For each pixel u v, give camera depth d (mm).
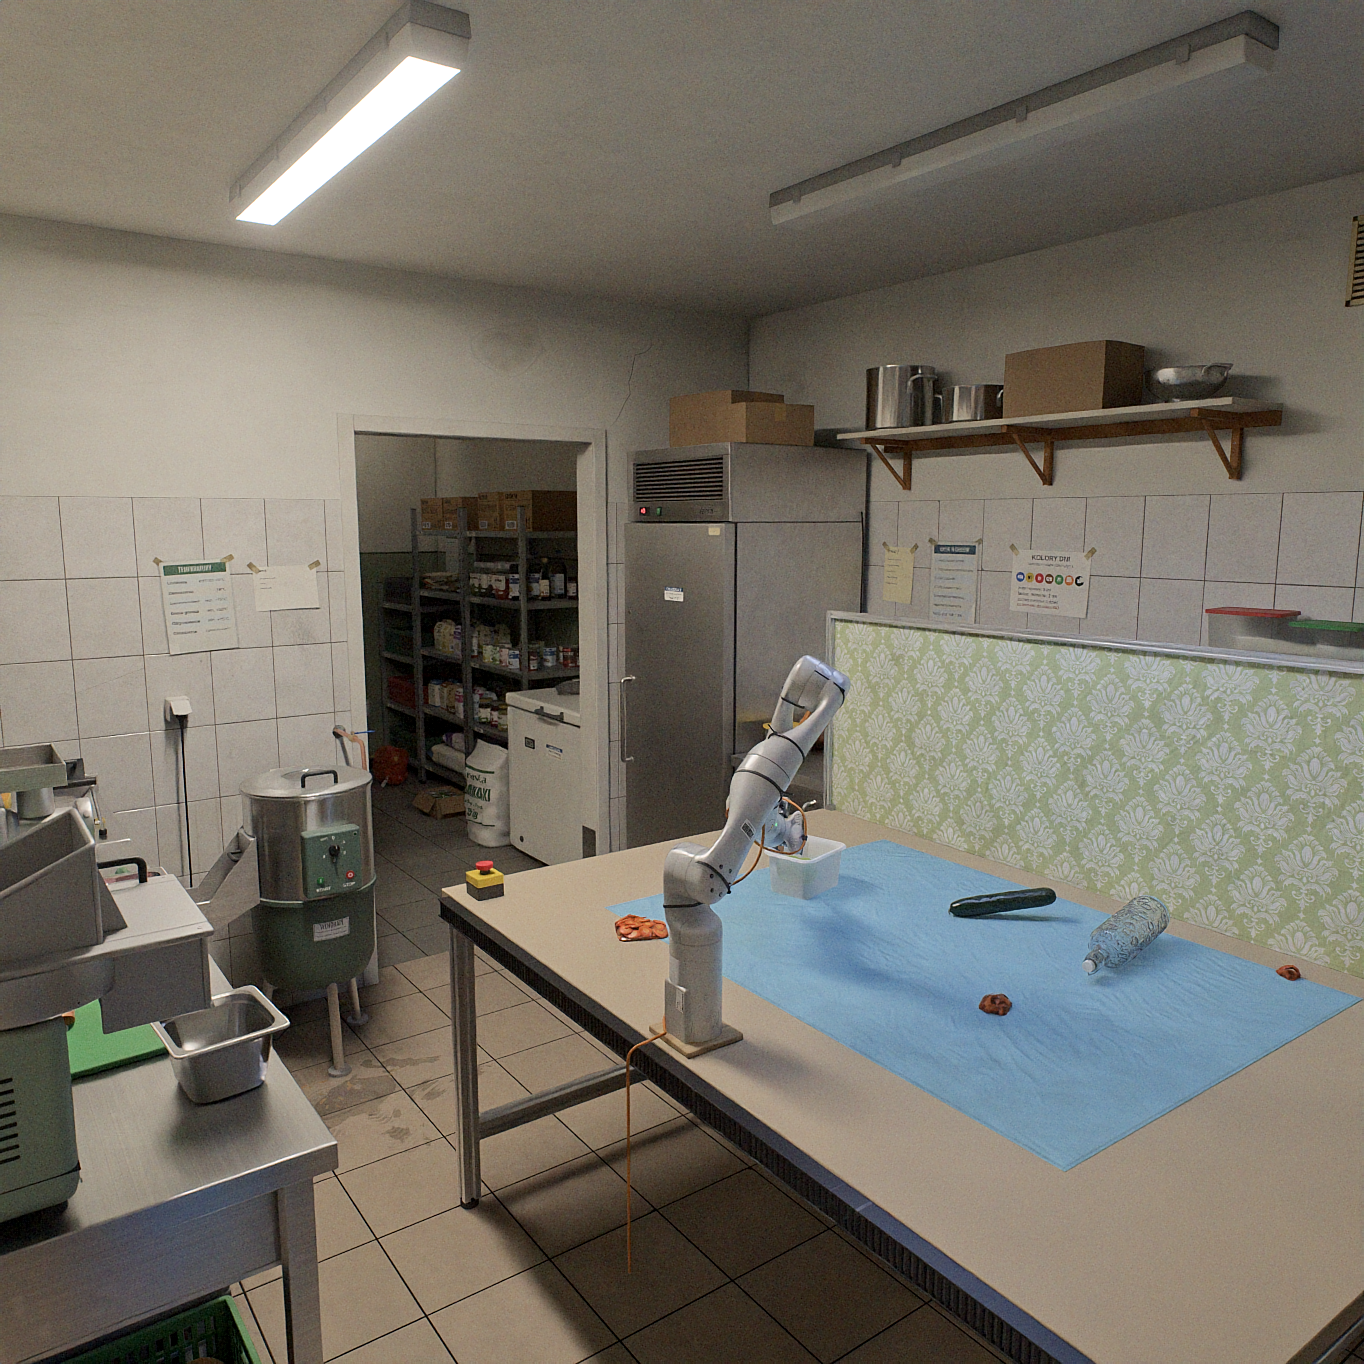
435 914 4651
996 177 2705
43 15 1836
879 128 2367
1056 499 3451
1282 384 2859
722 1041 1788
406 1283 2400
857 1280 2406
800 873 2469
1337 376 2748
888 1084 1672
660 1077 1747
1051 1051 1773
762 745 1855
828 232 3218
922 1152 1491
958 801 2854
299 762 3692
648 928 2265
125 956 1319
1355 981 2044
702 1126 3020
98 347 3191
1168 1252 1287
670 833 4154
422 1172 2807
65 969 1243
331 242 3329
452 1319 2290
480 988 3914
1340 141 2450
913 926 2321
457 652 6471
